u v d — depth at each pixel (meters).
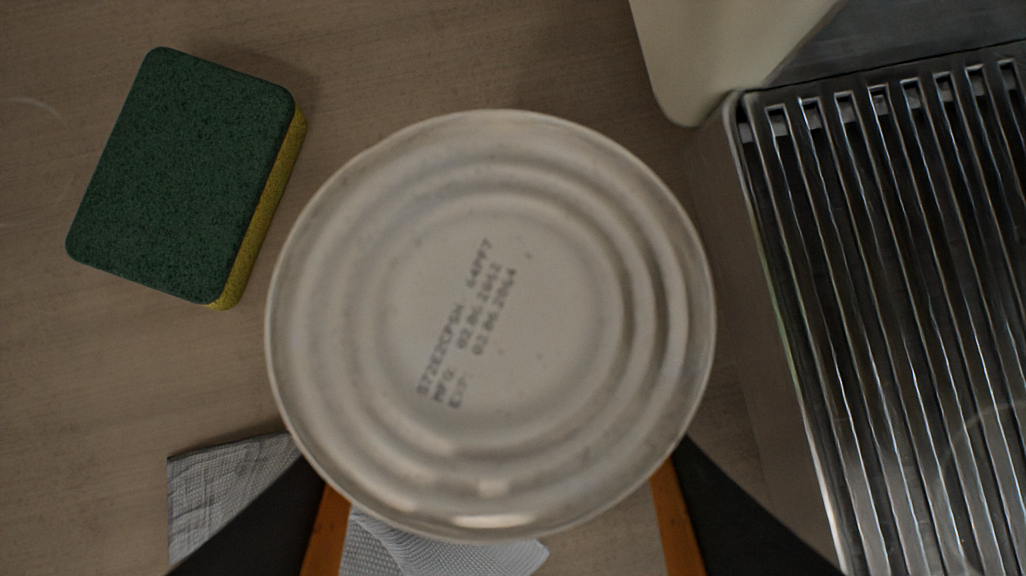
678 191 0.352
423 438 0.127
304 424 0.128
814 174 0.225
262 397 0.329
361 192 0.137
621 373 0.130
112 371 0.327
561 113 0.353
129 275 0.300
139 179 0.305
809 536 0.235
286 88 0.347
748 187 0.228
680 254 0.134
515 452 0.127
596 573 0.329
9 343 0.325
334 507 0.149
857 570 0.254
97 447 0.322
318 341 0.131
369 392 0.129
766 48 0.203
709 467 0.151
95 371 0.326
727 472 0.338
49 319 0.328
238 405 0.328
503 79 0.353
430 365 0.130
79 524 0.318
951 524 0.215
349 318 0.132
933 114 0.230
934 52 0.228
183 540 0.304
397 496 0.125
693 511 0.141
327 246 0.135
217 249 0.304
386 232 0.135
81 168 0.336
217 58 0.346
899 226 0.225
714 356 0.344
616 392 0.129
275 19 0.350
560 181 0.137
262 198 0.317
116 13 0.346
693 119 0.258
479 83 0.352
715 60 0.217
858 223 0.224
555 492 0.125
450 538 0.121
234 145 0.309
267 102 0.312
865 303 0.266
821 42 0.198
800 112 0.227
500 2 0.358
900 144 0.229
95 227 0.302
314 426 0.128
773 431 0.246
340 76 0.349
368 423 0.128
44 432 0.322
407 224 0.135
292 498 0.142
